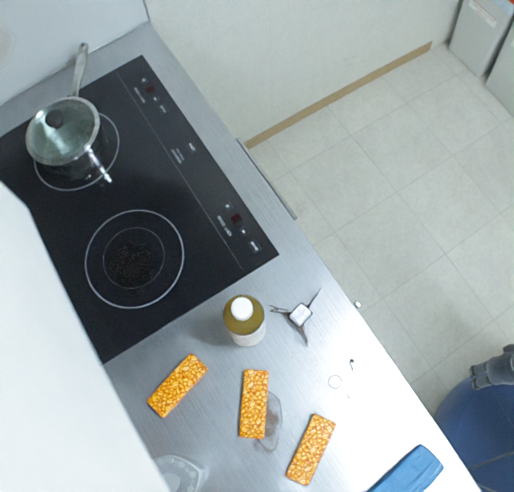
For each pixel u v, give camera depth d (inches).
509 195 75.25
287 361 35.42
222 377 35.23
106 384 9.91
